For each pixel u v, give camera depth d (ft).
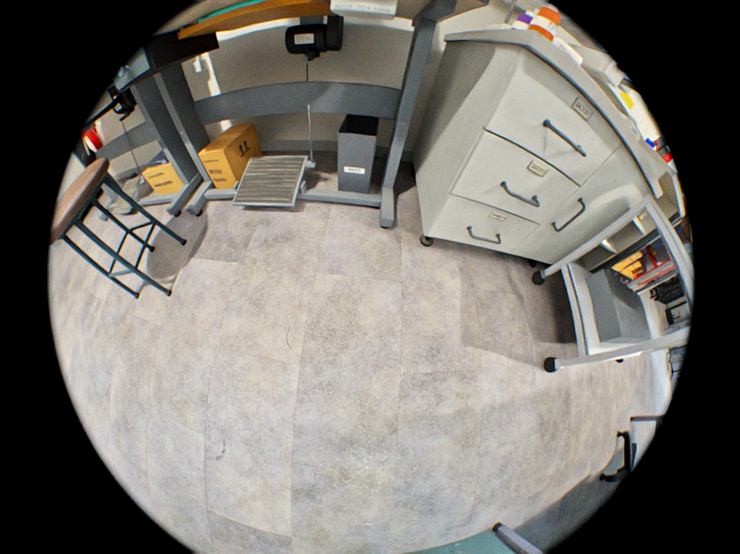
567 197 1.162
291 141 2.928
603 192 0.937
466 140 1.153
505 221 1.639
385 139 2.926
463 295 2.174
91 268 1.387
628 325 1.124
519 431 1.472
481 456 1.351
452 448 1.399
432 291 2.143
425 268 2.266
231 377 1.452
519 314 2.163
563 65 0.332
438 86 1.617
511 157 1.031
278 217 2.336
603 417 1.444
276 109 1.694
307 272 2.050
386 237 2.392
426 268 2.268
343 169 2.189
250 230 2.198
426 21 0.698
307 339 1.746
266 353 1.623
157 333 1.420
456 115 1.270
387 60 1.690
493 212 1.562
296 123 2.620
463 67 1.008
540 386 1.734
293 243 2.189
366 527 0.938
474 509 1.031
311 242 2.224
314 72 1.841
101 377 0.861
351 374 1.659
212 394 1.330
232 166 2.088
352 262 2.174
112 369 0.995
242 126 2.131
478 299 2.177
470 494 1.134
